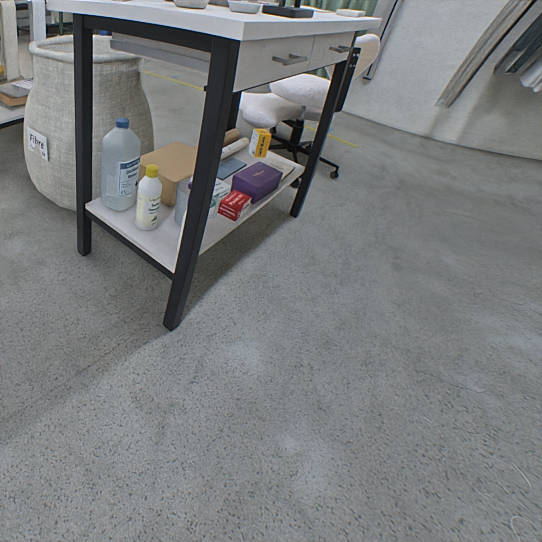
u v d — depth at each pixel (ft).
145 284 4.004
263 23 1.783
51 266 4.264
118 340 3.385
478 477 2.241
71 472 2.341
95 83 4.289
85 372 3.094
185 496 2.169
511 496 2.180
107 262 4.315
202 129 2.344
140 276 4.110
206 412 2.707
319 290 3.769
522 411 2.598
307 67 2.889
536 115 6.445
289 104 6.291
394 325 3.267
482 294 3.586
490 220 4.798
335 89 3.880
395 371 2.848
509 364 2.912
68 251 4.485
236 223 3.641
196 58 2.419
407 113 7.947
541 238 4.437
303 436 2.450
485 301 3.503
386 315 3.381
